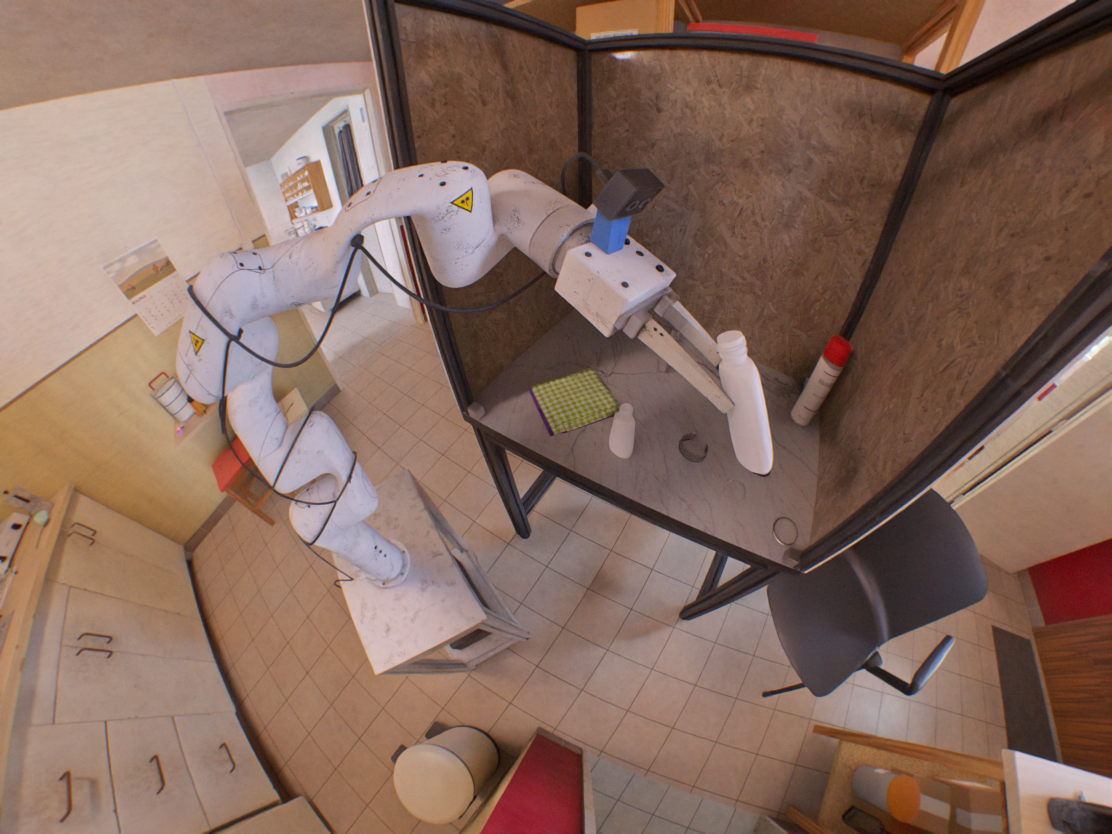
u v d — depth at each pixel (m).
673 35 0.364
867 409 0.466
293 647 0.876
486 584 1.107
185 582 0.815
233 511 1.305
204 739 0.351
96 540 0.443
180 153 0.511
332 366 2.275
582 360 0.896
